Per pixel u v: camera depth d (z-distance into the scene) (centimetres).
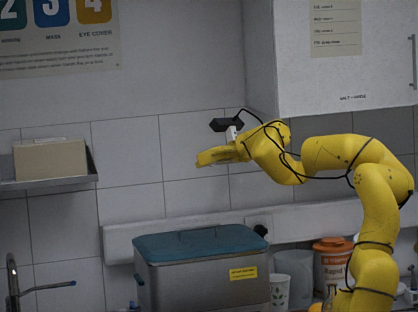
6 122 320.0
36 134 321.8
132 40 325.2
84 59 322.3
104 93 325.5
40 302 329.6
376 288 249.4
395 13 308.3
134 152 329.6
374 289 249.4
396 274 250.4
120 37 324.2
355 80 308.4
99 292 333.5
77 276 331.1
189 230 307.2
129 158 329.5
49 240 327.4
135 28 324.8
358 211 344.4
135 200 331.9
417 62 312.1
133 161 329.9
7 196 322.5
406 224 349.1
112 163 328.5
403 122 348.7
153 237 313.1
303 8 301.7
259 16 312.8
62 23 319.3
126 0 323.0
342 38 305.6
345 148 265.2
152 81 328.4
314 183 344.7
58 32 319.4
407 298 330.7
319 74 305.7
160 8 325.7
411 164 351.6
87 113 325.2
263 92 316.8
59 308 331.2
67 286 330.8
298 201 344.3
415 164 351.9
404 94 312.6
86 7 320.2
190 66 330.5
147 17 325.2
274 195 342.1
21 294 319.4
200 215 335.5
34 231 326.0
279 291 323.9
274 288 323.8
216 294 298.0
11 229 324.2
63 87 322.4
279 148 284.3
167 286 294.4
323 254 335.3
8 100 319.2
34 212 325.1
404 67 311.3
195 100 332.4
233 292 299.1
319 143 271.5
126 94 327.2
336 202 342.3
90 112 325.4
